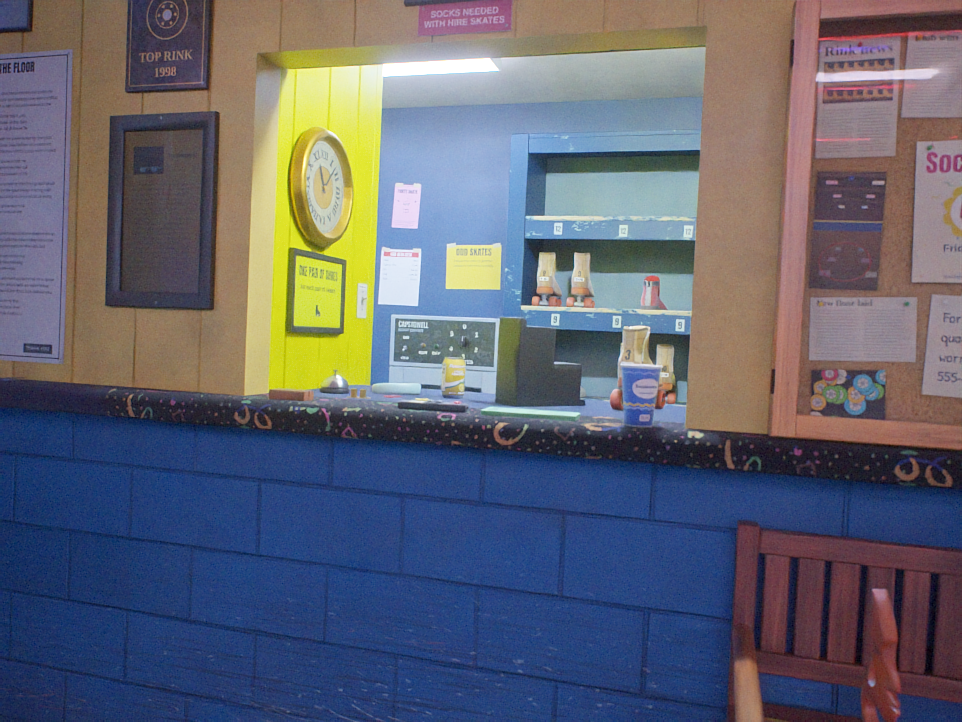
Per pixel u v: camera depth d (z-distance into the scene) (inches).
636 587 73.70
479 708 78.13
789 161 63.75
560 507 75.55
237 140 81.84
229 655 85.88
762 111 67.72
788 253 63.89
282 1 80.38
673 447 66.42
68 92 87.45
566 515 75.40
